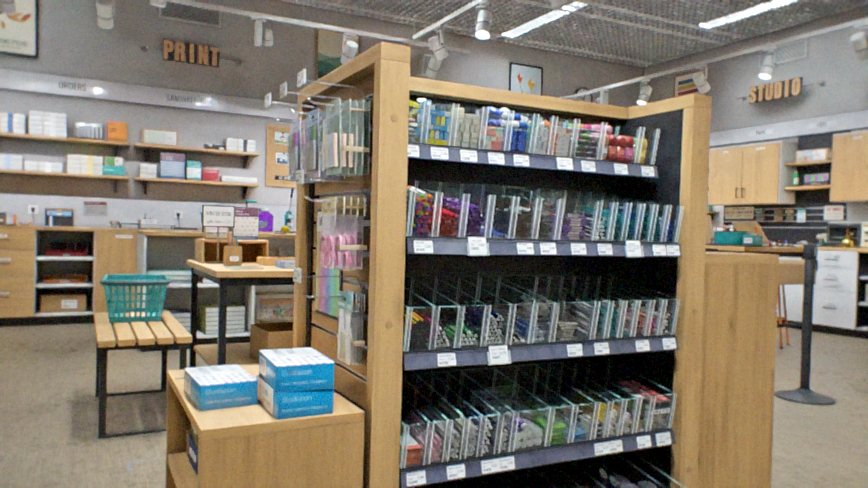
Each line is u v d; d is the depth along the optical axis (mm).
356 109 1556
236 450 1356
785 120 8221
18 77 6558
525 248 1649
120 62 6982
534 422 1782
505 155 1735
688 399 1939
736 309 2048
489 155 1710
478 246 1583
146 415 3403
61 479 2548
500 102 1916
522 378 2048
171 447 1836
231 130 7512
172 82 7215
